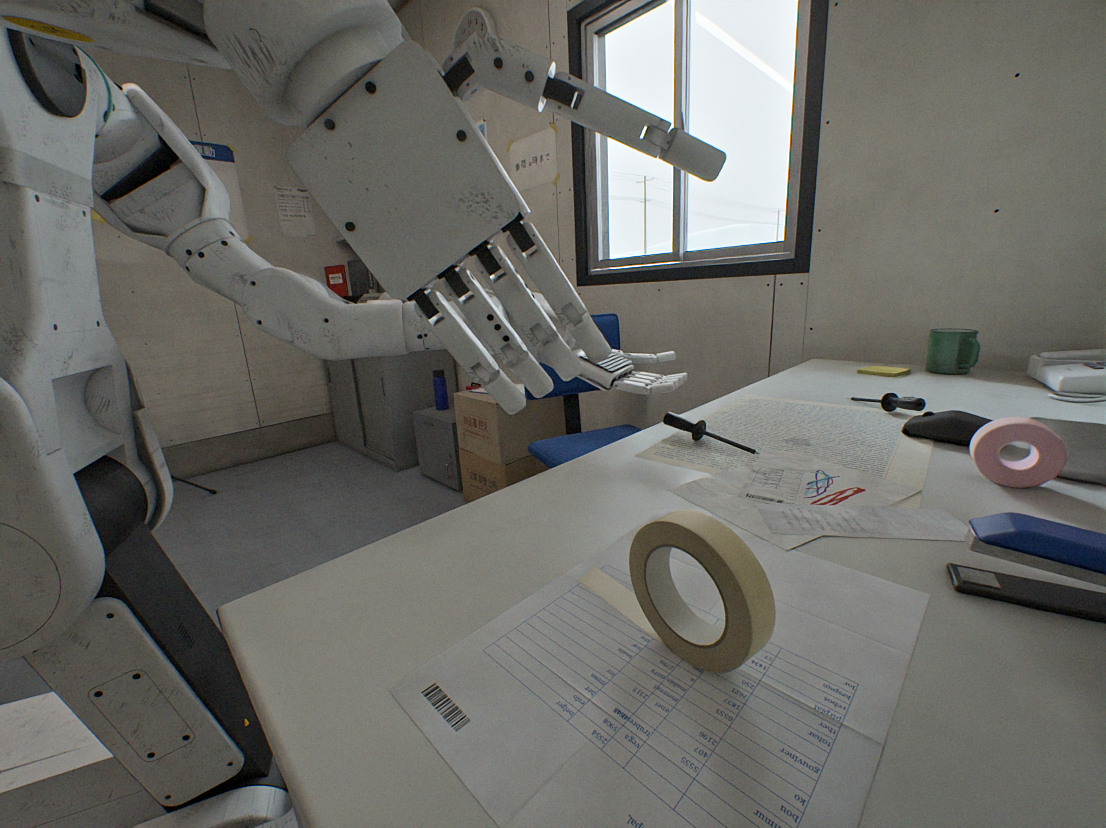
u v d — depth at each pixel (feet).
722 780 0.662
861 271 4.034
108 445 1.571
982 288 3.493
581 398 6.823
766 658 0.876
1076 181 3.036
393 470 8.564
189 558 5.847
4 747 1.968
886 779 0.648
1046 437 1.424
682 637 0.874
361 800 0.662
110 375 1.611
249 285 1.968
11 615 1.216
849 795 0.630
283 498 7.564
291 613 1.083
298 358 9.798
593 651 0.920
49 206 1.281
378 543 1.381
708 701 0.792
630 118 0.653
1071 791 0.611
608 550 1.277
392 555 1.312
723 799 0.637
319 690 0.860
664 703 0.794
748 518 1.404
